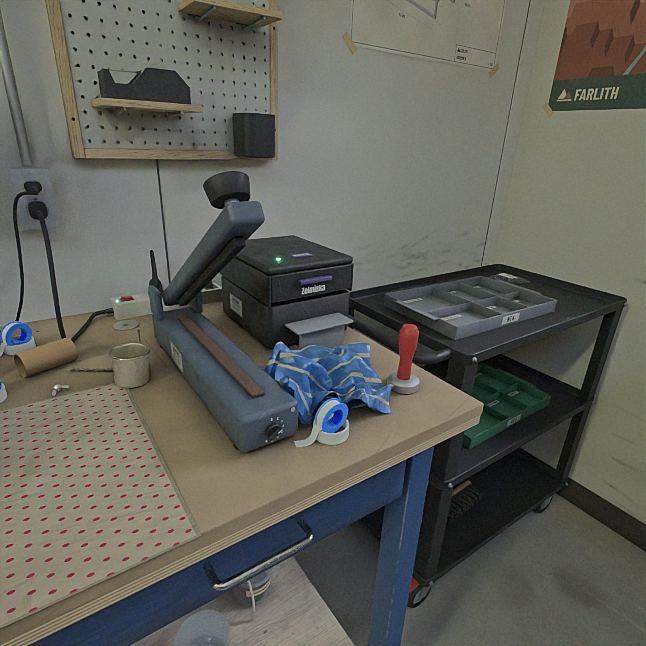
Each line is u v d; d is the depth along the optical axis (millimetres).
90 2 773
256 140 942
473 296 1357
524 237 1653
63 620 385
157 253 1012
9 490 482
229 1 802
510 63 1449
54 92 807
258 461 542
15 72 767
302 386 632
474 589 1355
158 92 807
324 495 535
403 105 1262
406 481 730
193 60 895
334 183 1220
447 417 645
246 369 629
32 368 694
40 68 785
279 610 1072
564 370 1623
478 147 1500
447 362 1698
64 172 858
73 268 924
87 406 635
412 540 800
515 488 1580
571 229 1506
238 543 543
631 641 1228
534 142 1554
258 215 492
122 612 476
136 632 497
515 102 1527
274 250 868
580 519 1627
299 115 1093
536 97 1518
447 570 1253
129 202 942
